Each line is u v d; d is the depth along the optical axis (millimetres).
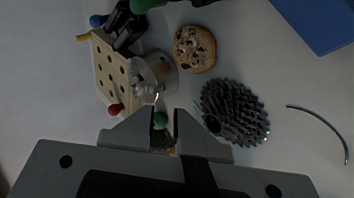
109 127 1185
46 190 97
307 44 212
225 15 299
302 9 206
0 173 912
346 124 224
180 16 368
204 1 236
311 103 245
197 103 401
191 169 99
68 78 903
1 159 886
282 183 100
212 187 88
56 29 786
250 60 289
